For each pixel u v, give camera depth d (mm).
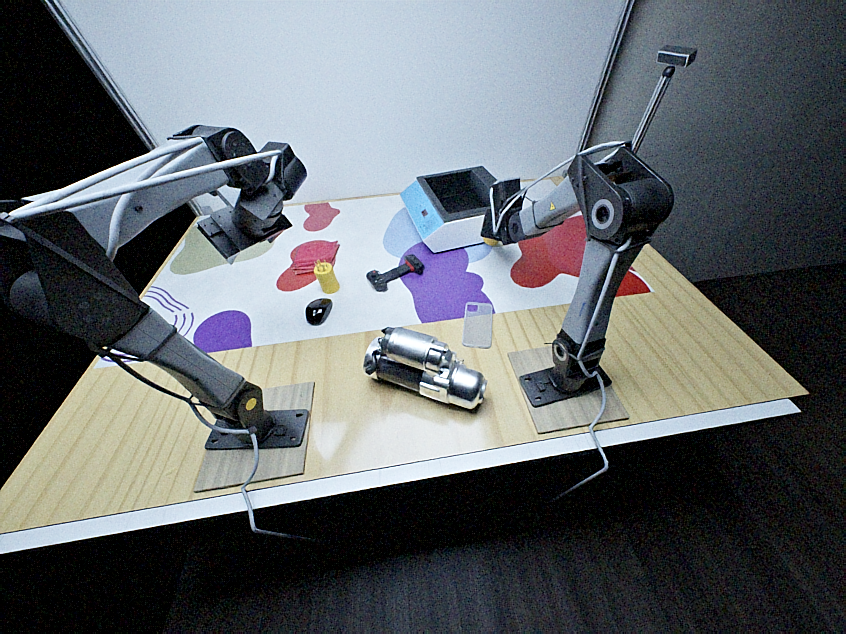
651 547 1143
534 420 586
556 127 1150
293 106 976
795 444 1370
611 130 1228
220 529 998
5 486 546
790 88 1203
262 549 1177
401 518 1230
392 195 1237
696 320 750
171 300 858
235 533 1068
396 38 889
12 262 273
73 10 758
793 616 1011
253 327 780
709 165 1417
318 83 941
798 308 1905
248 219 475
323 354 718
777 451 1353
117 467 562
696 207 1598
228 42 842
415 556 1148
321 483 535
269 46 861
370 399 637
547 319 768
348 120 1028
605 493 1266
